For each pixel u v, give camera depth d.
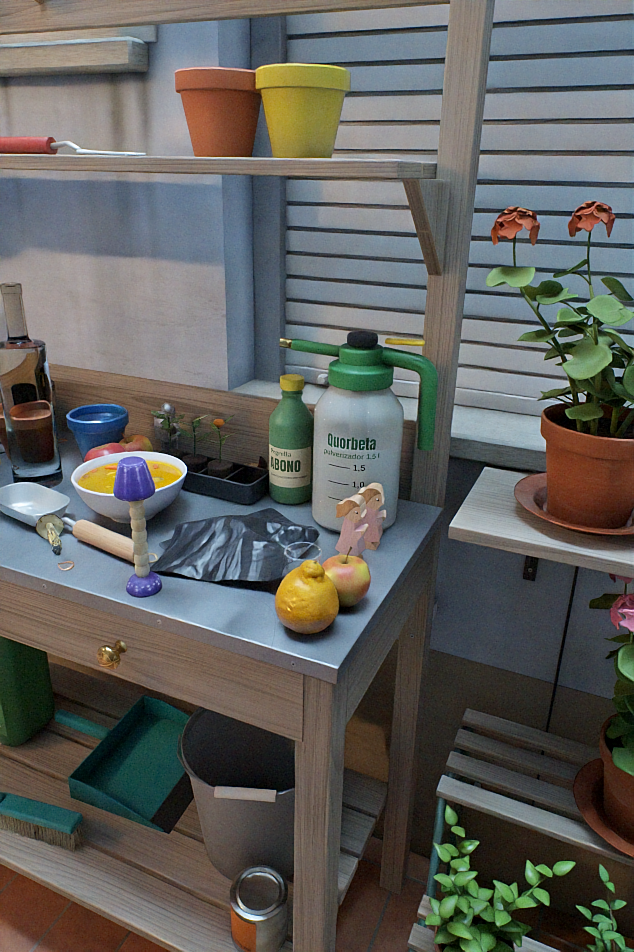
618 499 0.873
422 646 1.174
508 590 1.189
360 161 0.796
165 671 0.844
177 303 1.265
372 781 1.362
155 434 1.193
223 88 0.880
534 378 1.171
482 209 1.121
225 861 1.144
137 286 1.288
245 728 1.284
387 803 1.330
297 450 1.029
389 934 1.331
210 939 1.076
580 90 1.013
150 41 1.111
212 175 1.152
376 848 1.499
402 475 1.096
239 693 0.805
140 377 1.263
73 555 0.912
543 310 1.127
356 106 1.138
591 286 0.898
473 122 0.872
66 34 1.338
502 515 0.942
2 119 1.284
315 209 1.226
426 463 1.056
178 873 1.176
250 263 1.278
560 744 1.192
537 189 1.072
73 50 1.129
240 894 1.052
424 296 1.199
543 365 1.157
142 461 0.776
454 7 0.838
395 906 1.382
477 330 1.181
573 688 1.202
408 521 1.022
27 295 1.404
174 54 1.108
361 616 0.799
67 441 1.294
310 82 0.834
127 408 1.280
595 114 1.008
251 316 1.315
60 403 1.345
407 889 1.415
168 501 0.983
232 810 1.068
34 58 1.163
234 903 1.036
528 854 1.365
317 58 1.138
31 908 1.363
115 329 1.343
